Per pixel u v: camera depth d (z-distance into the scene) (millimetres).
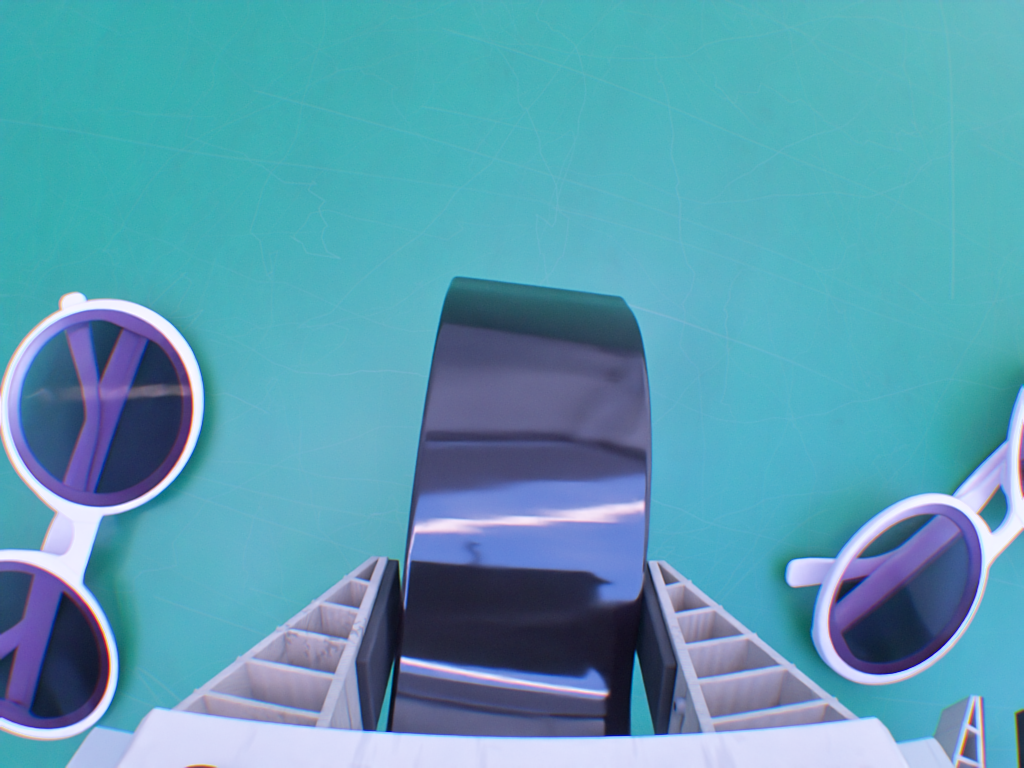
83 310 205
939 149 249
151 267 228
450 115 239
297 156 235
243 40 239
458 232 234
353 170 235
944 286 242
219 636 215
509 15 245
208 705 93
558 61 244
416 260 232
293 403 225
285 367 226
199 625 215
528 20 245
